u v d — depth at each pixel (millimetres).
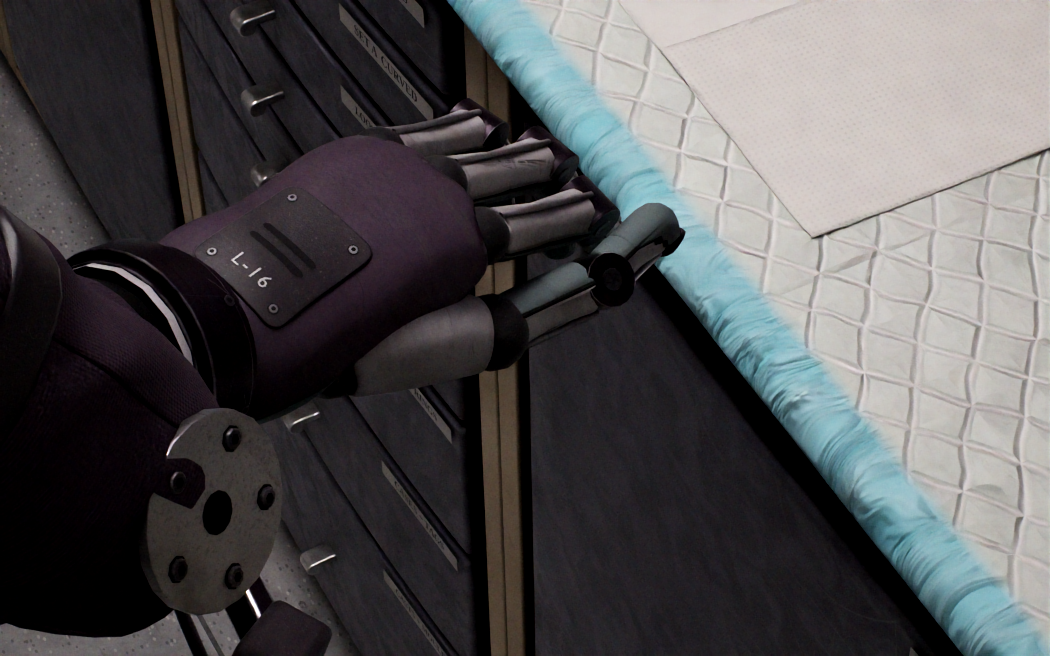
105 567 554
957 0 1136
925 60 1108
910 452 962
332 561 1843
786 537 1057
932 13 1130
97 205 2168
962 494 948
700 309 1027
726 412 1067
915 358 994
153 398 554
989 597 915
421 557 1628
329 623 2033
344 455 1697
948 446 964
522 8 1140
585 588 1340
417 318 728
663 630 1241
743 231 1043
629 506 1224
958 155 1069
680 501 1155
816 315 1011
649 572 1230
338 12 1360
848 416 974
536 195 817
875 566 1007
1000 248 1034
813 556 1039
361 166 738
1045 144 1070
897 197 1053
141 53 1847
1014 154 1067
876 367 992
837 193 1055
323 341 707
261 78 1542
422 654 1717
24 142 2419
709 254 1034
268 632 646
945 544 932
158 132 1896
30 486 526
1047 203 1051
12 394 513
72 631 574
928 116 1086
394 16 1290
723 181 1063
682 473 1140
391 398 1549
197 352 670
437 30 1249
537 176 791
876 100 1091
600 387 1205
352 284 714
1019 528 937
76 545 543
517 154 785
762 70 1107
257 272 706
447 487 1524
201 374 671
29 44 2198
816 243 1038
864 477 955
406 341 725
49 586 549
